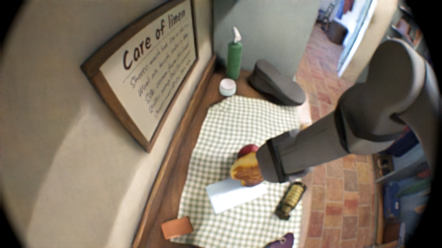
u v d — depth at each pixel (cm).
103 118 21.8
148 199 42.6
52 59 10.4
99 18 14.9
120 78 22.6
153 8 25.2
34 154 9.9
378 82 8.4
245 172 38.8
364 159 134.3
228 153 54.0
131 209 33.5
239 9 53.1
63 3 8.5
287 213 37.4
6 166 5.6
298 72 216.4
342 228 97.7
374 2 90.7
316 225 104.7
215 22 60.9
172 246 37.3
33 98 9.1
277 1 45.4
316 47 271.4
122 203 29.6
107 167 24.2
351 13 226.4
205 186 47.8
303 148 20.5
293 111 63.6
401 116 6.8
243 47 68.3
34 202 9.0
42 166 11.0
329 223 103.4
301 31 52.2
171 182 48.6
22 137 8.1
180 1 31.0
